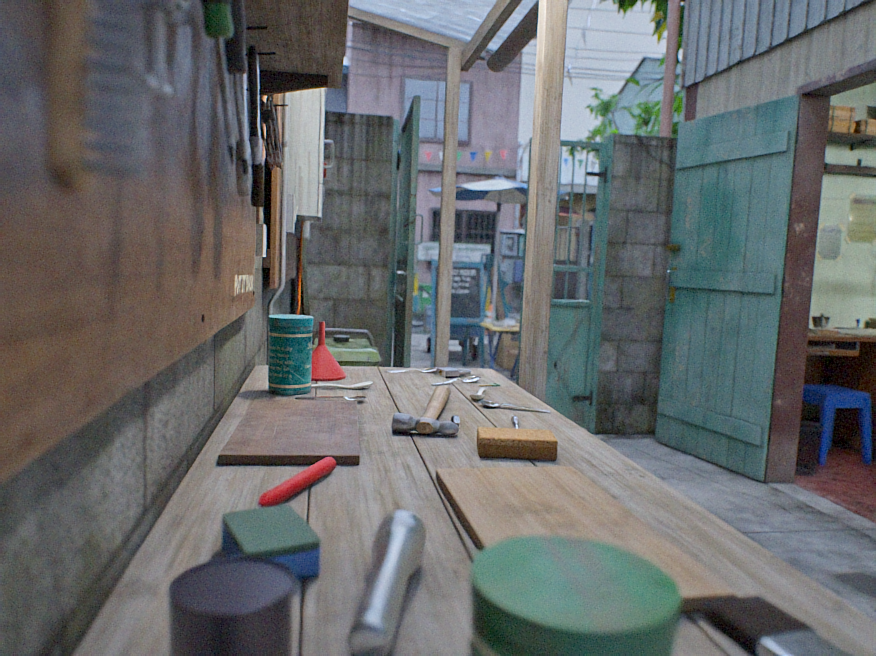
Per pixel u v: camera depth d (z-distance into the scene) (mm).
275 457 868
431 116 13237
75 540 457
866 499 3373
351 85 12937
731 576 603
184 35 666
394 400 1309
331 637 480
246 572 454
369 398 1311
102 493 512
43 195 343
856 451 4289
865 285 4675
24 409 327
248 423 1022
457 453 957
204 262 809
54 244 358
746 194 3650
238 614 399
